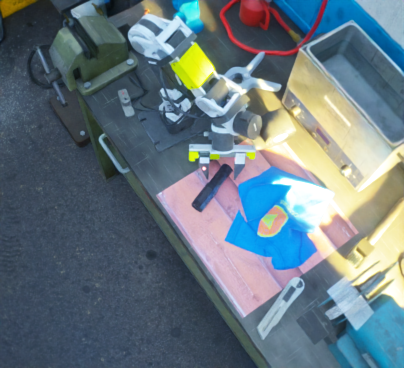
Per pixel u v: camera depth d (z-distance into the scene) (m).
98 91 1.423
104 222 2.220
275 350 1.173
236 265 1.248
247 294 1.222
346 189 1.333
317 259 1.259
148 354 2.016
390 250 1.273
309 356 1.170
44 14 2.647
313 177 1.343
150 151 1.357
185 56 1.089
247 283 1.232
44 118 2.405
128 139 1.369
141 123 1.388
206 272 1.240
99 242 2.185
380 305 0.997
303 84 1.259
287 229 1.247
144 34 1.082
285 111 1.332
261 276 1.239
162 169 1.339
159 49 1.067
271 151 1.368
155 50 1.084
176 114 1.246
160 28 1.095
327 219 1.299
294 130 1.322
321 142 1.335
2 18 2.548
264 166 1.350
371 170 1.200
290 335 1.187
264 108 1.418
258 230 1.259
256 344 1.178
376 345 0.983
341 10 1.363
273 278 1.238
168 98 1.120
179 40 1.079
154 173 1.334
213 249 1.261
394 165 1.341
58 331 2.037
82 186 2.280
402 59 1.261
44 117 2.407
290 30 1.501
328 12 1.417
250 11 1.464
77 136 2.312
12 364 1.979
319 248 1.270
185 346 2.033
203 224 1.285
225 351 2.029
